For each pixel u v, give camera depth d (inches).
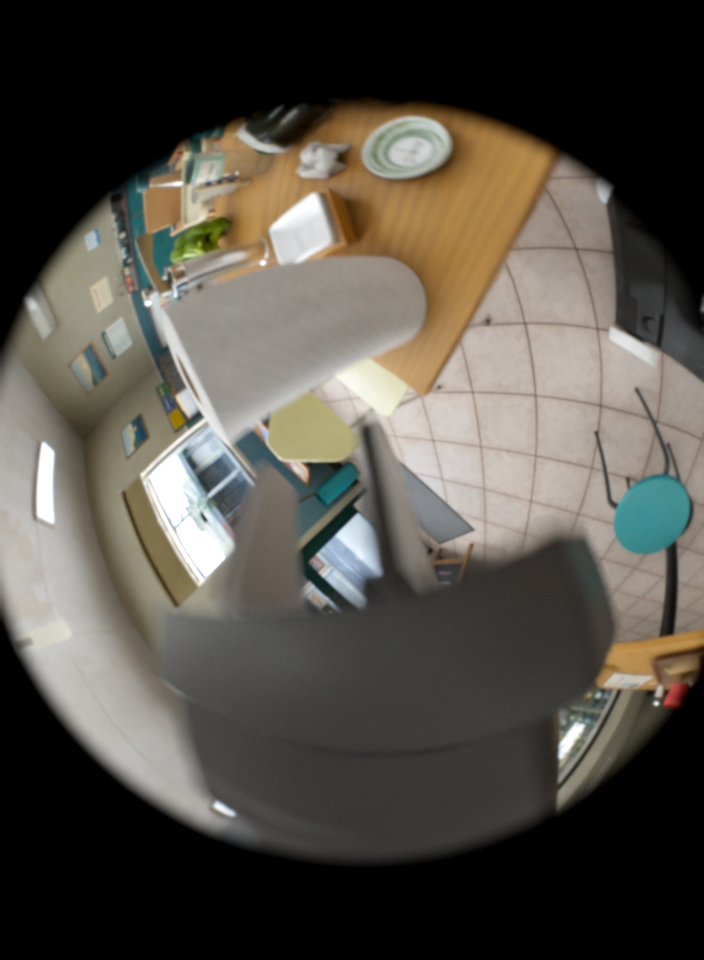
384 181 2.82
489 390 34.01
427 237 4.83
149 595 55.70
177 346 3.46
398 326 7.24
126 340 61.70
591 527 30.83
